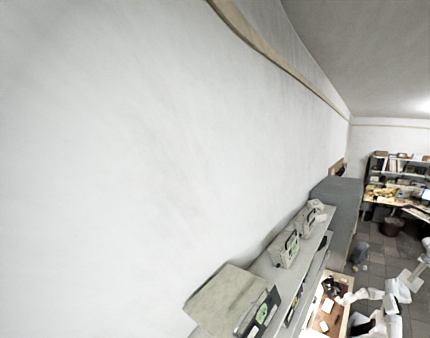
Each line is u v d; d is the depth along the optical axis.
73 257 0.160
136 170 0.202
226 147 0.370
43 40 0.137
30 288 0.147
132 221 0.213
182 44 0.208
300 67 0.581
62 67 0.141
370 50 0.581
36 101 0.134
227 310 0.314
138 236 0.227
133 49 0.170
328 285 1.357
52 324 0.162
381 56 0.622
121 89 0.166
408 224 3.693
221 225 0.421
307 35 0.491
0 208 0.131
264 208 0.618
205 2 0.226
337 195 1.029
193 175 0.306
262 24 0.336
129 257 0.217
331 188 1.151
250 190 0.508
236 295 0.347
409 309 1.846
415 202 3.201
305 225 0.667
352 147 3.350
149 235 0.246
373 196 3.375
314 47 0.567
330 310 1.233
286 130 0.628
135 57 0.172
